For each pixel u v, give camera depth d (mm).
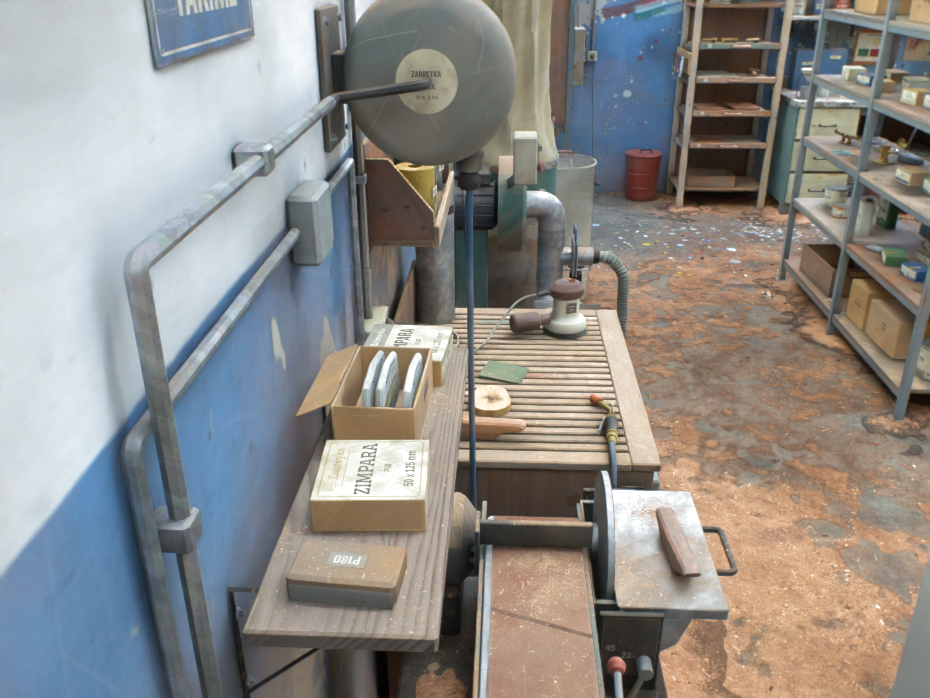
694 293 5071
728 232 6167
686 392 3933
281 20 1124
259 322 1045
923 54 6640
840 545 2914
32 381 544
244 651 1005
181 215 711
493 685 1160
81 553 611
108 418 650
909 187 3818
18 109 524
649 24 6656
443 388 1308
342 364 1217
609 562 1382
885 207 4432
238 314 900
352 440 1083
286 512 1190
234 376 951
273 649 1133
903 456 3423
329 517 976
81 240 604
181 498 707
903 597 2678
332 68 1390
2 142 508
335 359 1252
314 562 888
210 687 796
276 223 1115
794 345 4393
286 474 1187
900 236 4347
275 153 969
